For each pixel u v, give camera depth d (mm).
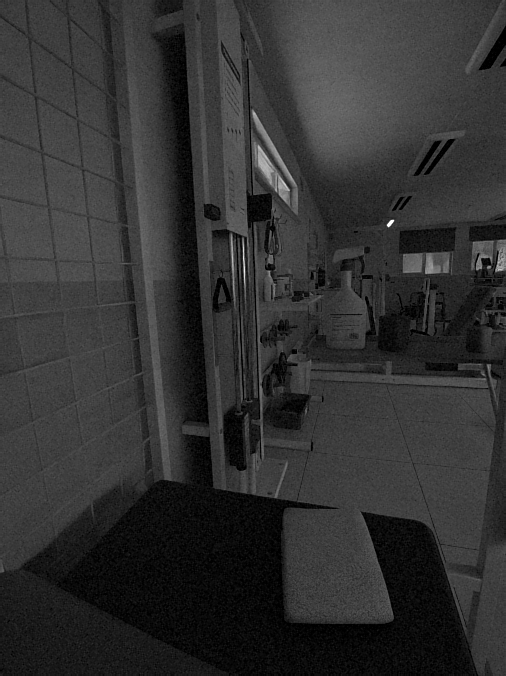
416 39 1847
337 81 2252
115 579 539
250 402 1454
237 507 712
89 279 787
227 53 1086
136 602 497
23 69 606
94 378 809
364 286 3561
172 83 1128
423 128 3013
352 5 1599
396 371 3499
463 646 417
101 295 827
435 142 3189
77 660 336
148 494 767
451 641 423
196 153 1027
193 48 968
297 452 1974
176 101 1158
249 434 1378
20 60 599
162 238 1094
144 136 983
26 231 627
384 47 1913
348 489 1603
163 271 1104
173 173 1151
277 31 1767
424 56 1998
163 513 699
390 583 514
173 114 1140
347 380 3275
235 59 1164
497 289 4674
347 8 1618
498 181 4793
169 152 1122
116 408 889
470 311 2914
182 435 1251
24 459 630
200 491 773
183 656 362
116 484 891
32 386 646
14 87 591
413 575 526
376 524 644
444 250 8830
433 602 479
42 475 602
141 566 564
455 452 1892
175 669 337
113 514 879
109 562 574
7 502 596
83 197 762
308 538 559
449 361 725
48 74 658
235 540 618
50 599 416
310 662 408
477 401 2641
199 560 574
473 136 3201
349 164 3950
